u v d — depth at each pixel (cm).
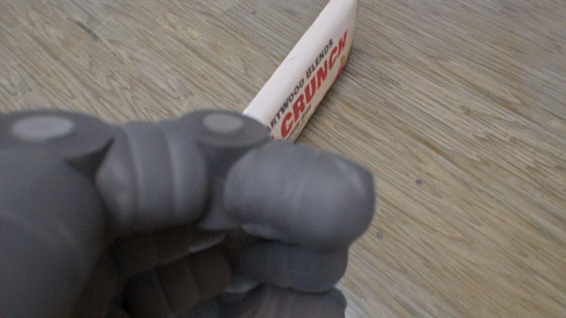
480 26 22.9
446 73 20.8
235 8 24.0
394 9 23.9
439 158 17.9
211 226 5.3
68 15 23.8
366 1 24.3
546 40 22.2
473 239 15.7
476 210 16.4
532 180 17.2
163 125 5.0
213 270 7.8
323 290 7.9
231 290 8.5
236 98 20.0
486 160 17.8
